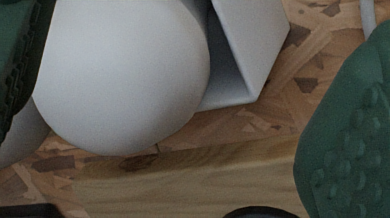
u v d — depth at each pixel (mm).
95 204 341
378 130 82
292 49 275
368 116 85
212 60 266
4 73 62
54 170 370
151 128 189
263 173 290
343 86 90
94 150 197
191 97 197
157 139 198
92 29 179
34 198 392
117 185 326
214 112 308
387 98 83
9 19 67
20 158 235
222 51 270
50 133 267
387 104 82
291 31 270
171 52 186
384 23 88
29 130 226
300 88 285
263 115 299
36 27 78
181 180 309
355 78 88
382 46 86
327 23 262
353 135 88
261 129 304
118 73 178
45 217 377
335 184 90
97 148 195
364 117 86
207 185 306
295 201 293
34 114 225
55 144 358
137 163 330
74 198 378
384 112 82
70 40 180
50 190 382
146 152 337
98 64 178
